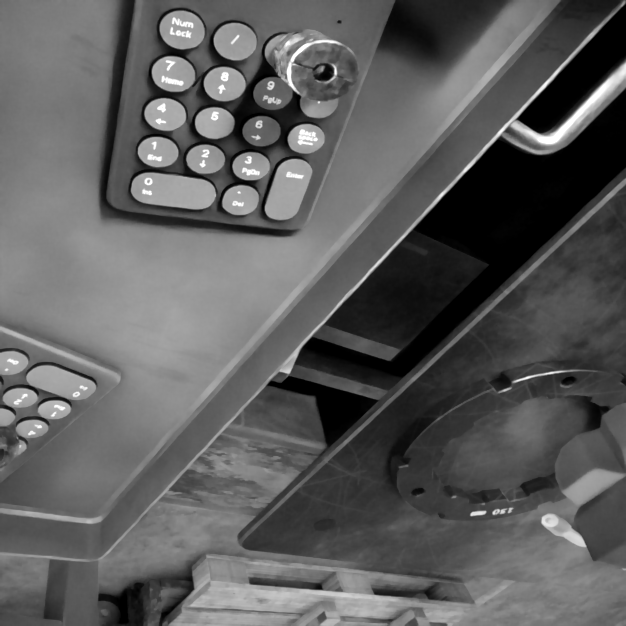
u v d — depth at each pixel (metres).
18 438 0.346
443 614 2.583
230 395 0.358
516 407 0.443
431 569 0.570
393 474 0.450
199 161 0.269
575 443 0.081
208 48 0.242
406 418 0.423
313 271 0.338
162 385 0.366
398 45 0.272
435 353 0.394
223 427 0.348
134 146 0.262
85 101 0.258
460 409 0.409
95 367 0.335
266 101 0.258
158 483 0.381
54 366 0.324
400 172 0.312
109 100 0.260
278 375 0.480
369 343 1.694
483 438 0.458
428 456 0.434
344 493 0.463
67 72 0.249
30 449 0.355
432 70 0.283
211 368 0.366
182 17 0.230
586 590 3.114
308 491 0.451
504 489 0.510
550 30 0.273
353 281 0.308
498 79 0.288
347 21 0.246
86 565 0.642
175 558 2.132
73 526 0.416
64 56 0.246
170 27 0.231
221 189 0.284
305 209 0.301
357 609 2.379
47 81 0.250
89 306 0.321
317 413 0.477
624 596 3.280
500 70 0.288
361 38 0.251
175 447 0.385
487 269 0.902
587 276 0.377
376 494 0.473
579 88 0.825
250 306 0.344
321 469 0.438
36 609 2.138
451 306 0.933
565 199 0.848
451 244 0.872
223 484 0.440
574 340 0.411
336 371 0.853
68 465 0.390
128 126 0.256
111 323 0.330
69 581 0.613
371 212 0.321
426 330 0.953
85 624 0.585
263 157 0.274
